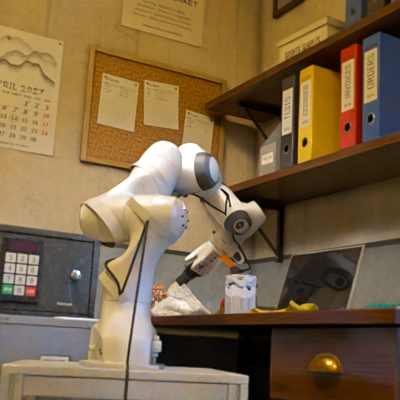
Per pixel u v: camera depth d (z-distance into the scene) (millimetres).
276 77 2529
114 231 1609
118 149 2718
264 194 2632
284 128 2385
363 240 2390
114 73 2759
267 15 3133
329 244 2540
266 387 2741
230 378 1401
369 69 2055
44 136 2590
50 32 2666
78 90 2686
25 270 2131
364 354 1430
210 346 2799
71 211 2601
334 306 2076
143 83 2815
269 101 2772
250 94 2708
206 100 2950
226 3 3092
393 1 2042
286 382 1635
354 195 2463
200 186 1901
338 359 1495
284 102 2408
